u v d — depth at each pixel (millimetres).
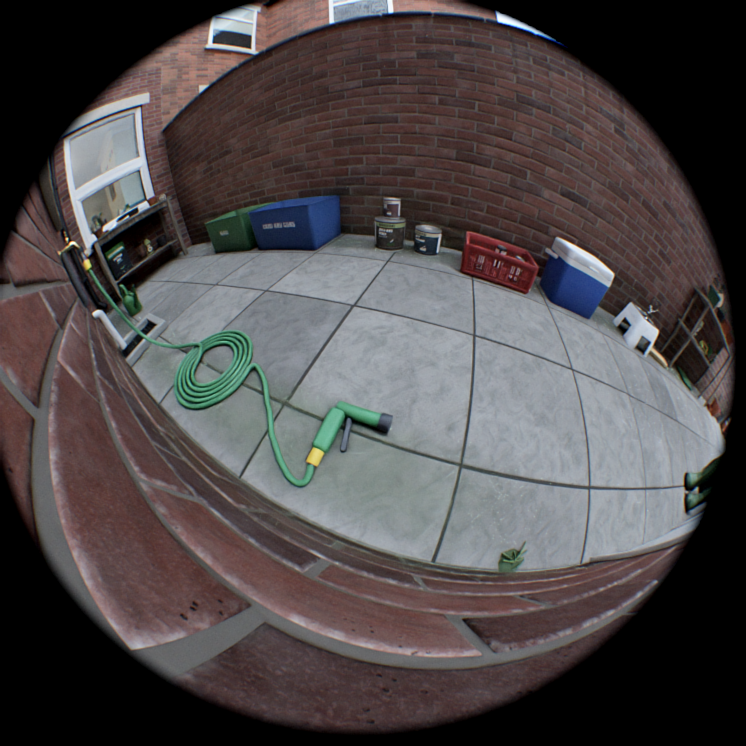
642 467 232
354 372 598
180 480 131
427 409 514
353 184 1136
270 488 392
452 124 620
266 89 560
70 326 103
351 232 1432
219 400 528
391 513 360
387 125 749
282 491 390
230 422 497
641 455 262
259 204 1444
